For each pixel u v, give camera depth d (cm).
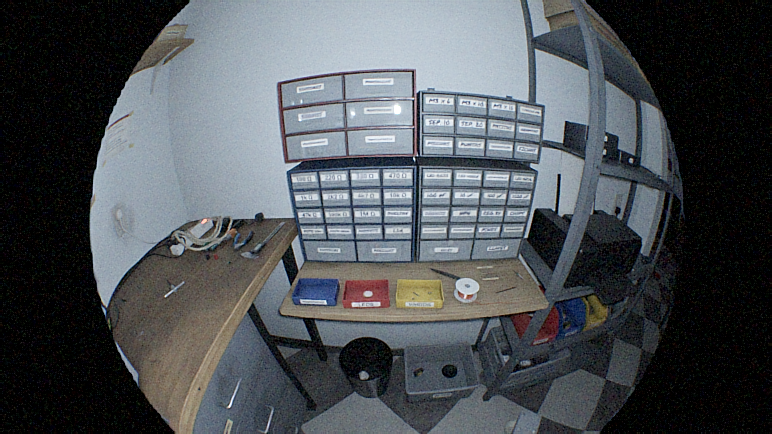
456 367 110.8
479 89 63.2
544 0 36.6
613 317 71.1
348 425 84.8
